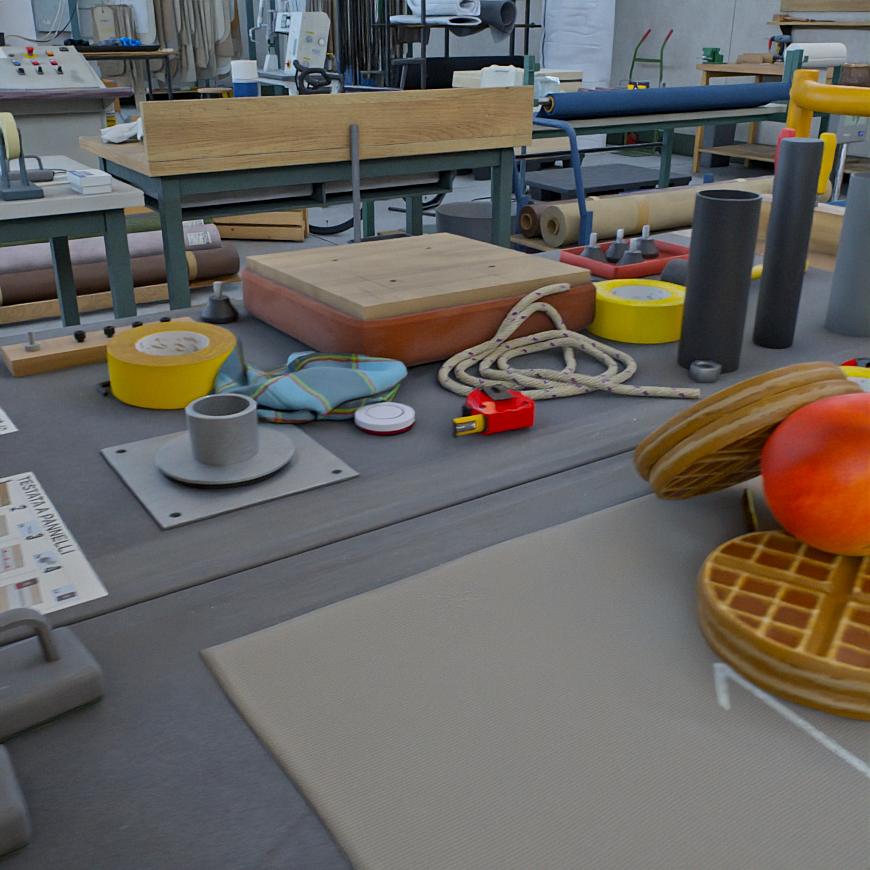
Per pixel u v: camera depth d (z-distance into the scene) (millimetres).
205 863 468
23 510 799
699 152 8188
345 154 2622
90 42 13731
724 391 695
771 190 3658
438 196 6692
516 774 522
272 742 545
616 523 782
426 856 471
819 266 1597
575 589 691
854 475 609
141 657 618
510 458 898
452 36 11939
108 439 935
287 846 478
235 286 4731
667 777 521
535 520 788
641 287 1293
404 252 1328
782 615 595
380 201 6914
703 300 1086
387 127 2665
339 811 498
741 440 698
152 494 822
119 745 543
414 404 1022
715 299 1079
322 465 876
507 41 11088
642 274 1519
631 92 3809
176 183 2433
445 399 1036
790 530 659
